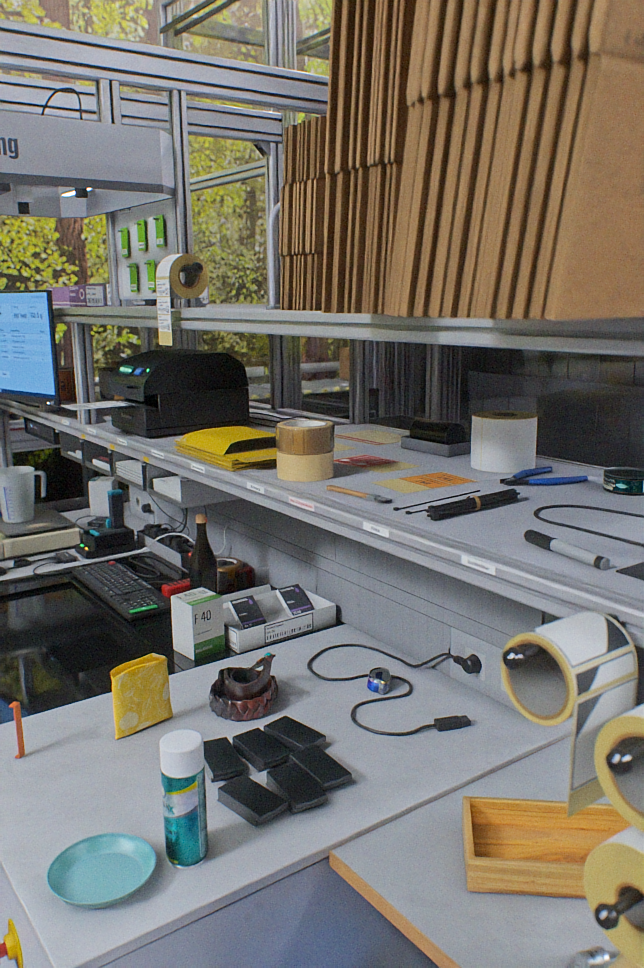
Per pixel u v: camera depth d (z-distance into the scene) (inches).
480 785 54.51
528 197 28.16
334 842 48.41
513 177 28.33
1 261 141.75
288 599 82.18
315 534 82.74
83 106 79.59
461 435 69.83
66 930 41.80
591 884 33.06
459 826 50.32
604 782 31.72
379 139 38.23
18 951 46.78
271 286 56.36
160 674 61.16
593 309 29.15
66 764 56.70
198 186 115.45
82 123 61.32
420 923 42.57
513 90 27.89
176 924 42.71
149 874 44.35
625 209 28.34
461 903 43.95
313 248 50.46
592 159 26.56
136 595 86.32
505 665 32.07
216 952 44.77
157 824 50.15
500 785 54.48
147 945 42.05
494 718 62.32
